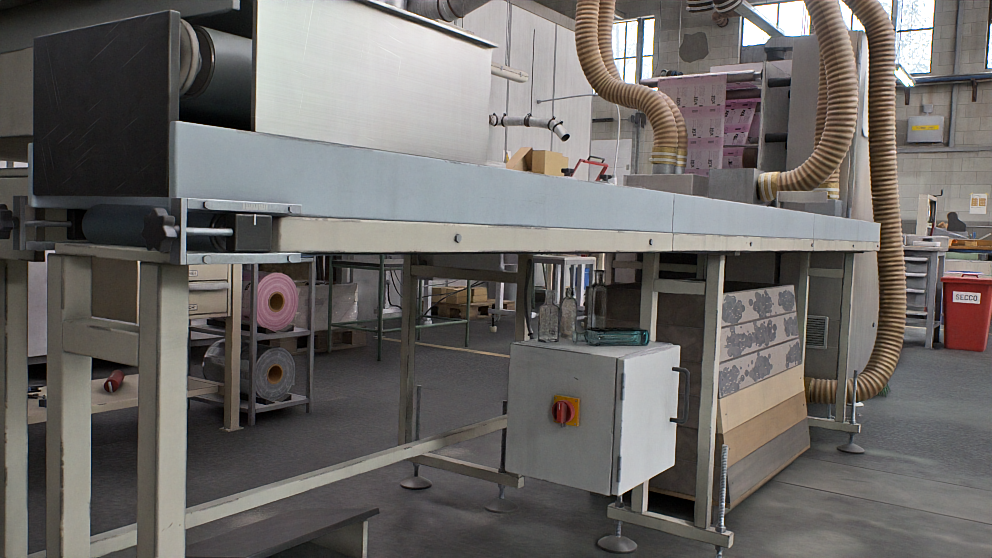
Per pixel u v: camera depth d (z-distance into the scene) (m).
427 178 1.035
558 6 16.238
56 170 0.861
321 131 0.887
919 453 3.467
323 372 4.838
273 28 0.825
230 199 0.794
